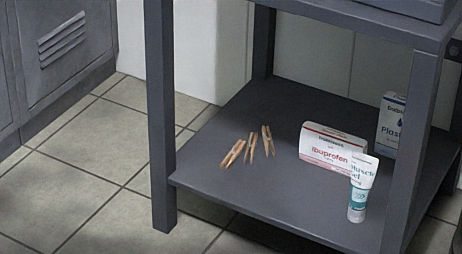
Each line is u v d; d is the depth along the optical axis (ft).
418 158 3.208
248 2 4.696
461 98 4.193
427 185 4.043
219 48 4.970
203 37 4.989
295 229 3.778
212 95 5.195
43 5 4.542
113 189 4.530
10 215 4.326
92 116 5.093
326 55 4.604
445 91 4.329
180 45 5.116
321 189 4.001
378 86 4.533
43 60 4.702
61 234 4.222
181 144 4.883
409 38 2.957
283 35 4.683
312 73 4.717
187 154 4.200
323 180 4.058
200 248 4.173
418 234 4.292
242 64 4.944
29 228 4.250
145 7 3.526
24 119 4.714
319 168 4.135
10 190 4.494
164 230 4.239
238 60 4.944
